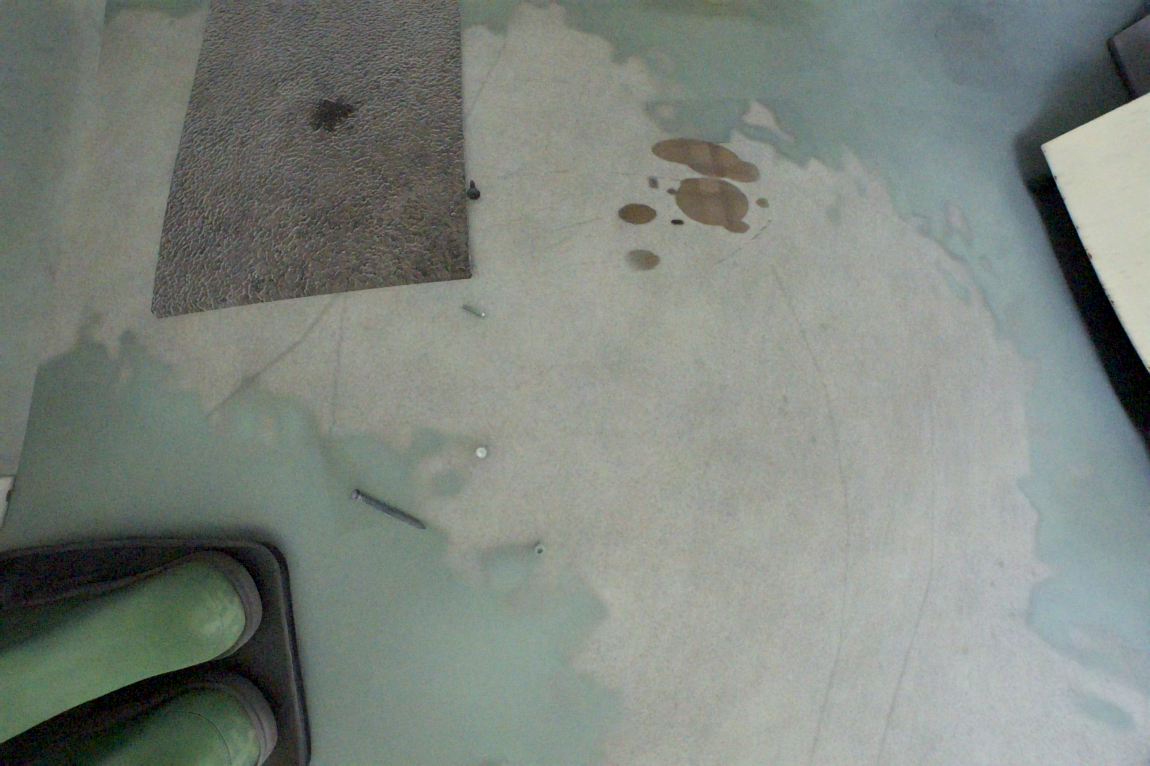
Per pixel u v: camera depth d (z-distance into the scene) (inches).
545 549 10.89
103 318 10.98
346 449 10.96
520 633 10.40
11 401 10.12
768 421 12.02
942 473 12.19
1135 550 12.22
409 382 11.44
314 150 12.28
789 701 10.44
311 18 13.41
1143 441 13.12
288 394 11.10
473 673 10.09
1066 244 14.79
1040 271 14.38
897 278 13.46
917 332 13.12
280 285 11.38
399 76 13.05
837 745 10.23
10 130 11.72
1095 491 12.56
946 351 13.11
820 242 13.39
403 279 11.80
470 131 13.09
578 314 12.17
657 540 11.15
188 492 10.30
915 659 10.90
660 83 14.13
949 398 12.76
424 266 11.81
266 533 10.33
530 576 10.73
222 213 11.66
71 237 11.37
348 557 10.42
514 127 13.23
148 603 7.85
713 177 13.45
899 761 10.27
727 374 12.19
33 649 6.77
